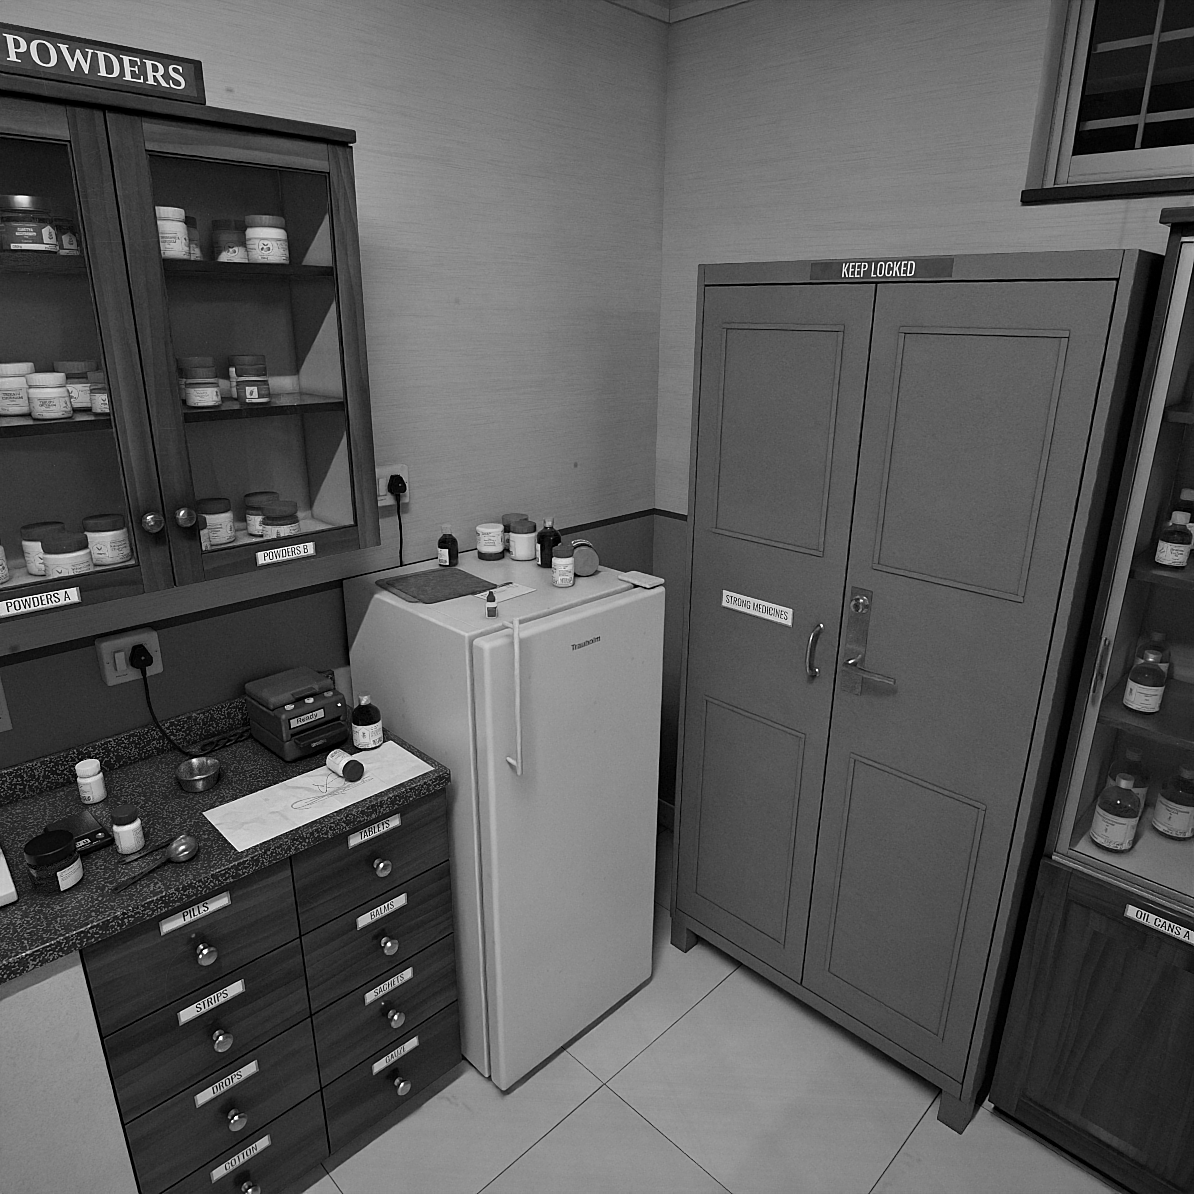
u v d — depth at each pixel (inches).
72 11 55.13
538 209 85.99
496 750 66.87
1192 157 66.18
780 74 84.79
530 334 88.98
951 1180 71.65
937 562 65.57
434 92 74.91
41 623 62.32
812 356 69.36
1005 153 71.91
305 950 63.29
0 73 44.22
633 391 102.22
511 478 91.67
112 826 60.31
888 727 71.84
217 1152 61.69
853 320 66.14
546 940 77.09
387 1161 72.96
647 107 93.31
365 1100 71.30
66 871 53.04
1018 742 64.05
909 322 63.03
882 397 65.84
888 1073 82.06
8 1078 49.74
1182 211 51.35
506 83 79.91
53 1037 51.14
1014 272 57.14
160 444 54.83
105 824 60.53
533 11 80.16
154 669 67.56
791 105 84.70
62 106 46.92
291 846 59.42
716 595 82.27
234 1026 60.31
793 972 85.81
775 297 70.59
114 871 55.44
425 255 78.06
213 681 72.90
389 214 74.58
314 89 67.47
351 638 79.34
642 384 103.07
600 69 87.46
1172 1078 63.39
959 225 75.89
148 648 66.85
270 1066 63.39
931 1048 75.73
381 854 66.44
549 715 70.37
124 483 53.96
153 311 52.72
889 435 65.99
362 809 63.14
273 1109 64.51
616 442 102.15
